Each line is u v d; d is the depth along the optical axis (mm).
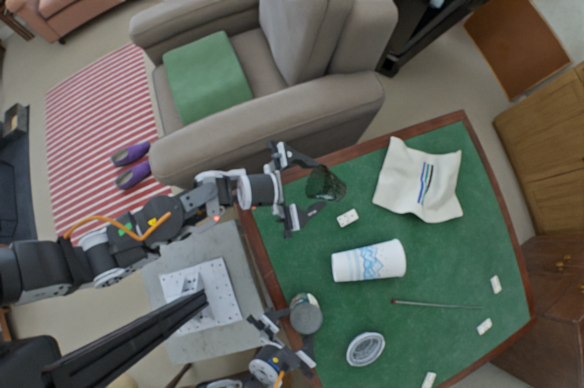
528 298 578
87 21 1526
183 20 824
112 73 1431
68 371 215
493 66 1447
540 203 1181
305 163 451
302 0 542
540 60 1097
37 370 160
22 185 1303
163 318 487
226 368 1188
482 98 1441
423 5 865
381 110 1404
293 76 808
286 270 590
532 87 1226
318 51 655
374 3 517
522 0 1012
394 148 607
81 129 1369
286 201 613
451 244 602
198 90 840
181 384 1166
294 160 448
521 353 744
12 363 138
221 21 921
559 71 1020
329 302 580
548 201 1117
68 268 263
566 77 771
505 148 1373
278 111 723
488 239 605
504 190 1347
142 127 1369
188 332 765
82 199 1302
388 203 604
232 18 927
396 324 572
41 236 1268
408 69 1454
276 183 401
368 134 1380
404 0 887
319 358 559
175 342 768
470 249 600
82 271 291
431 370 552
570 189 951
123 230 320
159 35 837
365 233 604
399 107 1410
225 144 711
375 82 747
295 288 584
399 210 604
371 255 528
